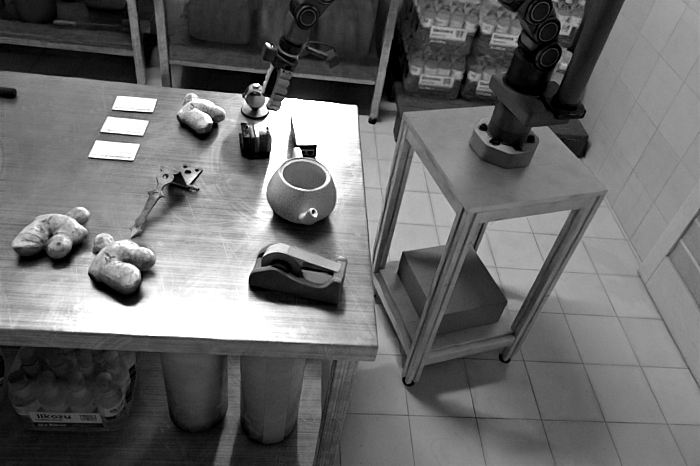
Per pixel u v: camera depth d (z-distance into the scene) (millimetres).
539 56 1240
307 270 948
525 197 1331
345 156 1229
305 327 892
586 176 1427
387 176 2521
